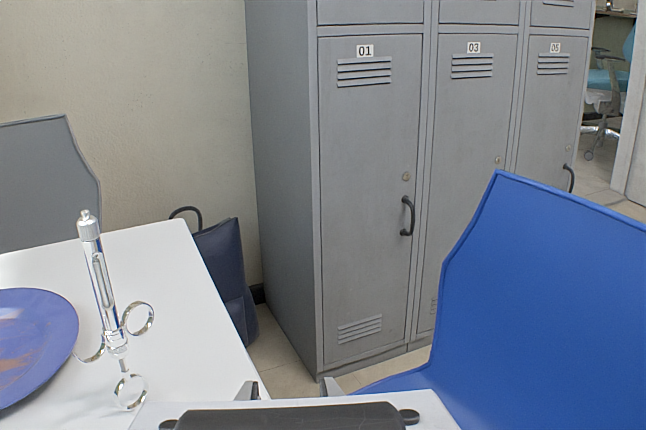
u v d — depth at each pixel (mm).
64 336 395
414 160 1192
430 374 698
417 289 1371
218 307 462
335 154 1093
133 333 331
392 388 709
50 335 399
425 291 1388
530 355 587
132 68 1257
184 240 585
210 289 490
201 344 413
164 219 1466
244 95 1424
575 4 1222
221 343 415
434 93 1140
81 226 275
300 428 81
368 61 1033
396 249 1278
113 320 307
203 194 1490
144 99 1304
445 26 1081
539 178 1418
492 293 622
